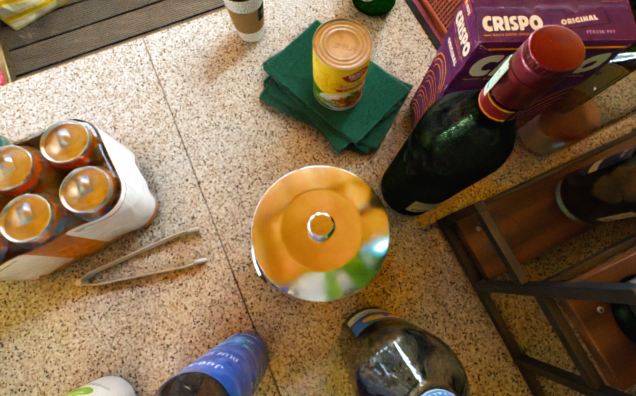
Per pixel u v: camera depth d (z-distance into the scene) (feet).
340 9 1.892
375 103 1.635
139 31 5.403
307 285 1.007
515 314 1.485
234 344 1.158
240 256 1.528
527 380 1.391
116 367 1.401
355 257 1.022
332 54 1.329
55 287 1.478
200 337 1.437
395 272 1.523
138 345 1.424
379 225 1.061
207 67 1.780
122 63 1.776
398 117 1.725
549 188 1.539
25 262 1.246
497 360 1.435
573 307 1.013
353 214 1.053
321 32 1.354
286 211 1.052
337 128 1.598
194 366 0.873
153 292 1.481
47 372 1.391
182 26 1.843
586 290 0.869
